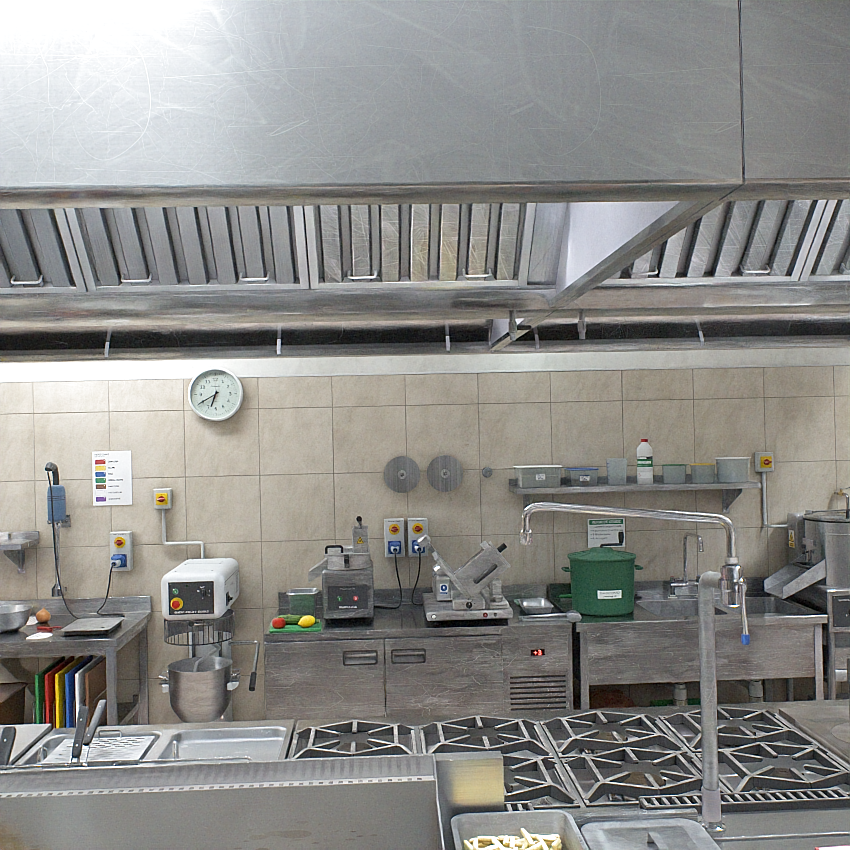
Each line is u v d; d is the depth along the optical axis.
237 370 5.276
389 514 5.303
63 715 4.612
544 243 2.117
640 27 1.076
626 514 2.150
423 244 2.096
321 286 2.160
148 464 5.240
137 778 2.113
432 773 2.145
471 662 4.603
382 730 2.994
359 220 2.045
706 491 5.392
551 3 1.071
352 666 4.575
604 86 1.074
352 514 5.293
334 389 5.293
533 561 5.341
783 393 5.418
